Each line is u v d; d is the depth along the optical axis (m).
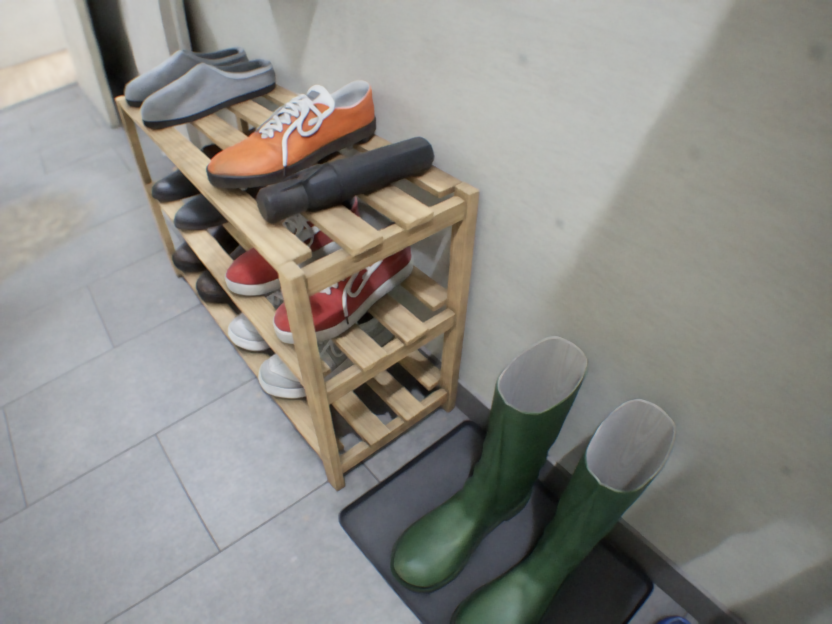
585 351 0.666
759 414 0.482
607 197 0.530
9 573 0.721
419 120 0.719
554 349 0.661
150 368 1.080
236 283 0.798
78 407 0.995
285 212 0.588
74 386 1.036
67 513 0.819
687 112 0.413
